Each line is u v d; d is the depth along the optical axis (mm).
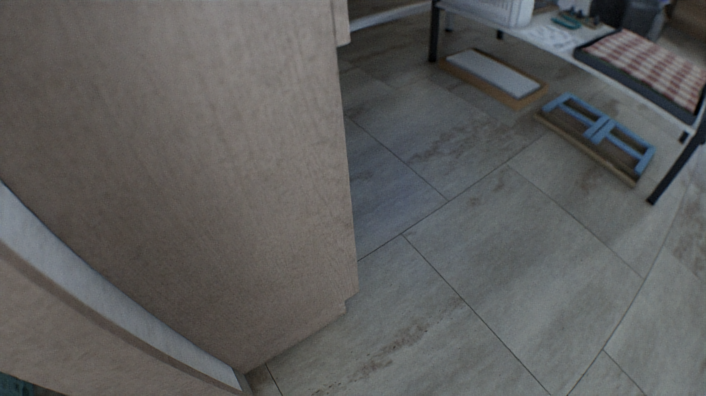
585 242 792
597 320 643
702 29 1815
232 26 232
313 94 321
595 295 686
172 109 248
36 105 175
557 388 565
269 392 648
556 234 824
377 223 924
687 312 586
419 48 1662
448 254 832
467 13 1181
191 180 302
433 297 760
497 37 1719
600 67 808
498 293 741
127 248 303
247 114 293
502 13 1051
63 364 239
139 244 309
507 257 802
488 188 964
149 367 323
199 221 340
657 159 966
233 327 517
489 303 728
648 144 969
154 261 335
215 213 346
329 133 367
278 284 508
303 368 680
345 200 466
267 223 404
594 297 683
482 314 713
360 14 2135
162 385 365
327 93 330
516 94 1207
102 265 295
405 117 1240
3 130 167
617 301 661
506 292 739
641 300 645
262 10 237
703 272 641
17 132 175
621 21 1229
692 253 690
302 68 294
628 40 932
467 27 1861
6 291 165
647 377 520
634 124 1118
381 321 736
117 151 239
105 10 170
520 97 1207
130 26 187
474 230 871
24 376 215
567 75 1409
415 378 639
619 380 537
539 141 1087
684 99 647
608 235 792
